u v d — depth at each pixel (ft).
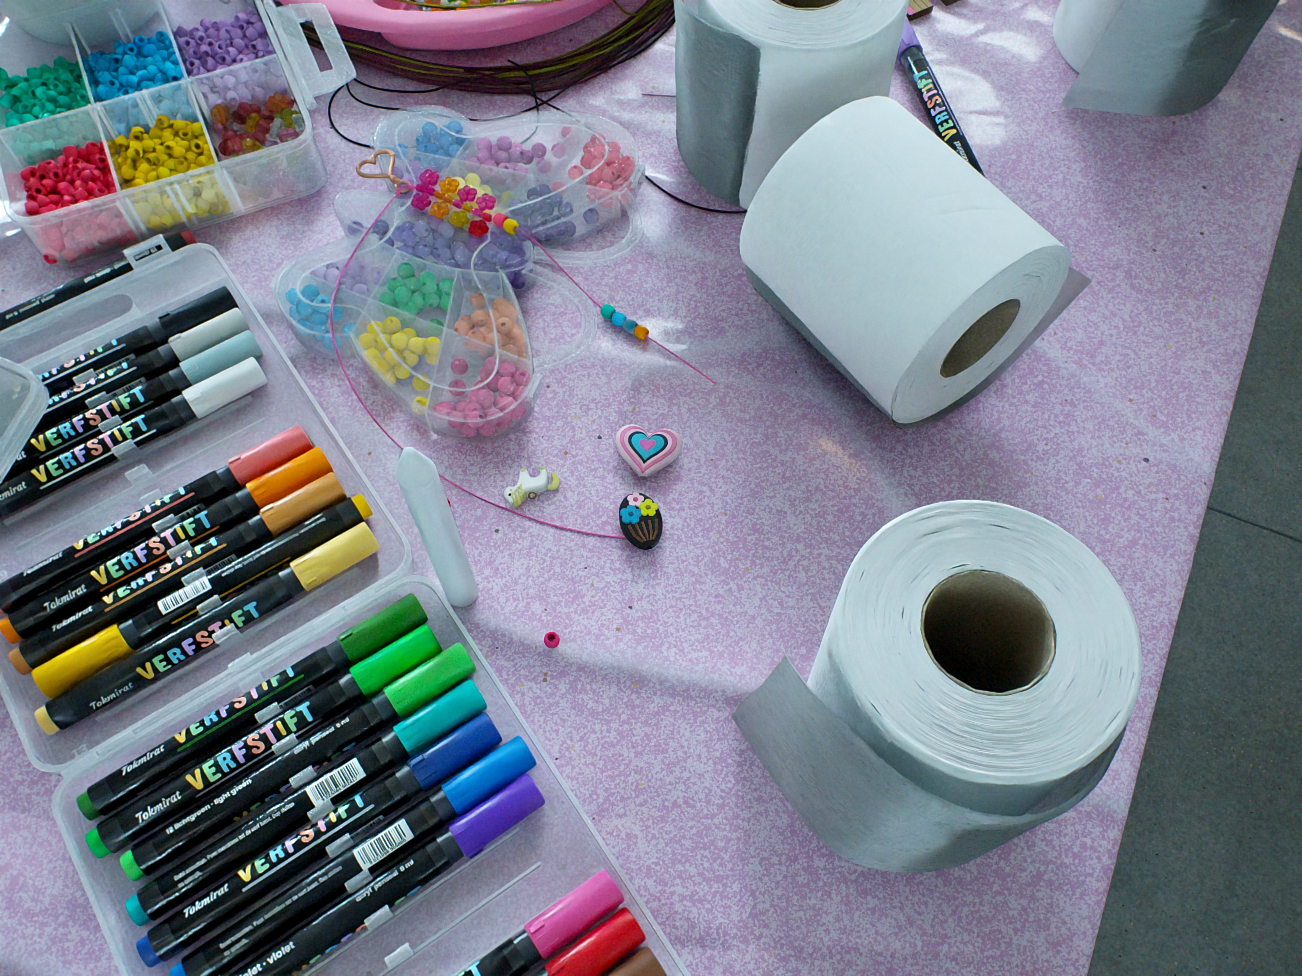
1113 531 1.560
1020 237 1.377
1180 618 4.148
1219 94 1.977
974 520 1.199
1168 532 1.560
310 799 1.335
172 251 1.759
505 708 1.436
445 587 1.453
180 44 1.972
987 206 1.404
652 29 2.043
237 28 1.964
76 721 1.403
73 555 1.489
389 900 1.286
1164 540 1.554
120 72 1.922
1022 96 1.976
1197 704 3.990
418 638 1.431
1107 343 1.717
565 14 2.021
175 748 1.365
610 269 1.787
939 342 1.402
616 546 1.548
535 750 1.407
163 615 1.449
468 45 2.010
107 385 1.625
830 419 1.650
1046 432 1.639
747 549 1.546
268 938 1.271
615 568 1.532
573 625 1.491
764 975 1.284
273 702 1.399
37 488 1.550
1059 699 1.104
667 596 1.512
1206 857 3.736
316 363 1.697
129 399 1.609
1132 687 1.110
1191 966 3.575
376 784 1.348
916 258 1.379
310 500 1.529
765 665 1.464
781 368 1.694
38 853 1.350
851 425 1.645
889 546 1.184
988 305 1.412
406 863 1.300
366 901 1.279
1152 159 1.902
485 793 1.347
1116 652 1.127
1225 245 1.811
